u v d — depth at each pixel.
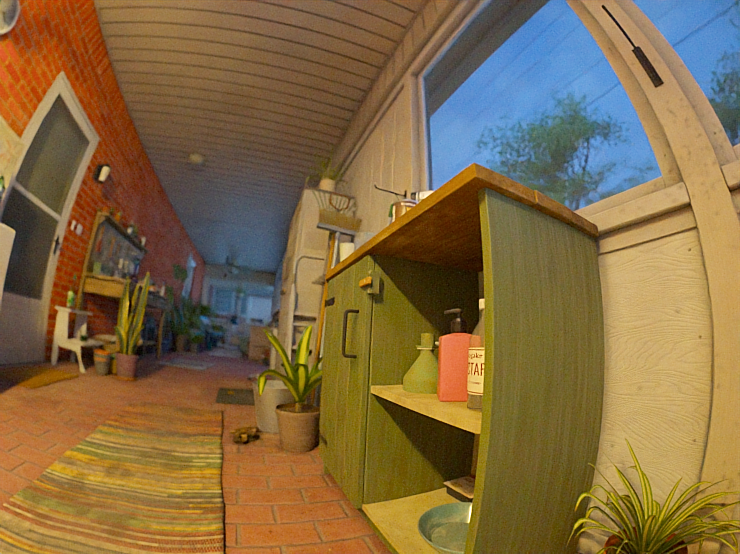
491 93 1.065
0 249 0.641
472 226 0.566
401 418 0.715
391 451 0.685
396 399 0.578
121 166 2.448
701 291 0.334
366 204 2.161
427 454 0.723
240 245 6.983
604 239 0.553
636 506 0.277
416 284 0.810
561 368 0.419
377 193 1.980
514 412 0.358
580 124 0.678
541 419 0.380
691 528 0.178
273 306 9.828
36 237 1.257
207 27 1.526
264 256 7.905
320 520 0.646
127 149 2.477
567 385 0.420
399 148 1.735
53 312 1.542
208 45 1.699
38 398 0.791
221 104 2.411
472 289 0.892
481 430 0.347
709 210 0.309
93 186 1.969
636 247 0.480
